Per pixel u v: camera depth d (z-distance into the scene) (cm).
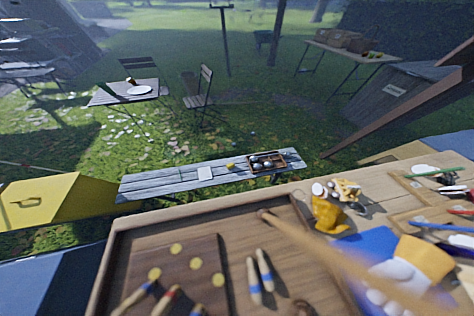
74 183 66.5
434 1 252.6
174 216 44.5
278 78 287.0
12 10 315.6
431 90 58.9
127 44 507.2
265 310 29.9
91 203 72.6
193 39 564.1
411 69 120.2
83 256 52.4
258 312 29.7
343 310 29.8
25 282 41.8
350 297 29.2
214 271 33.0
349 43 172.4
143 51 451.3
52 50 300.6
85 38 373.6
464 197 46.4
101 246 59.5
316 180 52.7
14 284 41.5
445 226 33.3
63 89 259.8
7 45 192.9
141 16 1326.1
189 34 649.6
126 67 145.7
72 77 305.3
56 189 63.8
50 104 223.1
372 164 140.0
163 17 1216.7
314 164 137.7
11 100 233.6
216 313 28.6
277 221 23.3
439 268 31.8
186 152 151.5
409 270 31.9
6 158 149.9
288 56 392.5
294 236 14.7
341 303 30.5
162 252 35.6
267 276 31.4
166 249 36.0
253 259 35.7
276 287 32.2
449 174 52.0
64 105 219.5
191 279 32.1
